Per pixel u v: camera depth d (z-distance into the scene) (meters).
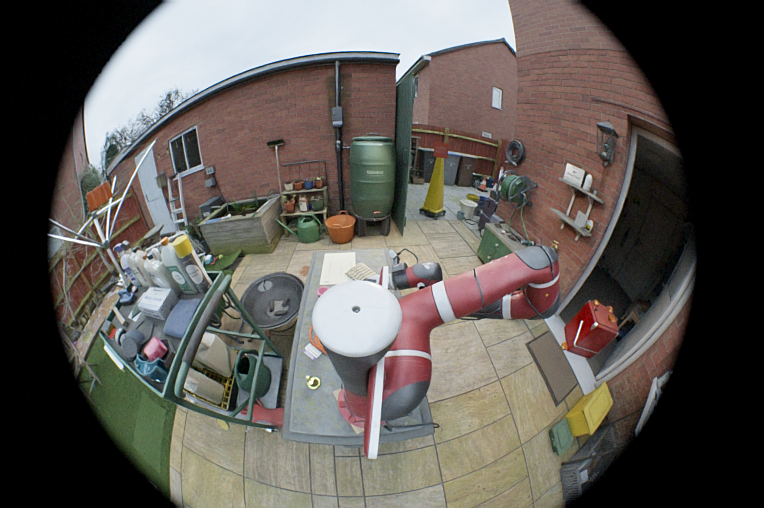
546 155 1.109
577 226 0.832
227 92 1.405
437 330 1.344
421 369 0.301
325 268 1.122
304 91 1.690
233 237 1.975
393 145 1.858
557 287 0.294
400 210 2.451
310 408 0.473
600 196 0.616
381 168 1.889
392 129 2.131
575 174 0.772
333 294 0.167
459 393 0.894
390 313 0.151
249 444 0.510
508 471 0.296
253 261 2.032
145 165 1.473
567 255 1.038
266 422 0.605
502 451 0.450
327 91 1.739
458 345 1.212
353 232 2.412
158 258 0.374
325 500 0.293
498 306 0.447
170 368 0.213
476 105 5.142
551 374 0.777
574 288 1.041
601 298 1.224
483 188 4.841
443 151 2.489
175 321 0.345
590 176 0.630
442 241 2.447
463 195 4.329
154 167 1.589
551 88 0.688
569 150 0.817
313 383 0.527
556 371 0.777
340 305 0.157
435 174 2.712
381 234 2.560
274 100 1.682
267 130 1.916
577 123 0.614
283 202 2.271
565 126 0.757
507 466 0.334
